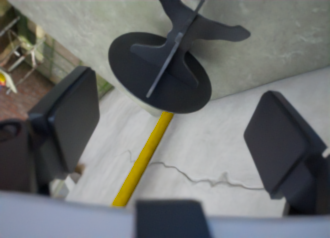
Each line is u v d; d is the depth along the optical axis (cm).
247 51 19.1
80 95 7.0
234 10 16.2
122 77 18.2
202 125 27.2
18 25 210.8
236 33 13.4
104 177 45.0
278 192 6.9
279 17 14.8
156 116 43.1
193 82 19.8
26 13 30.7
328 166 5.0
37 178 5.4
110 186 38.8
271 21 15.4
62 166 6.5
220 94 26.7
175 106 19.0
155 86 19.1
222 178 18.6
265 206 13.6
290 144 6.3
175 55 17.7
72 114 6.5
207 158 22.1
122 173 38.3
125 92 39.5
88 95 7.8
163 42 21.7
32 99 306.3
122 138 54.3
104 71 36.1
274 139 7.3
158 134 30.8
